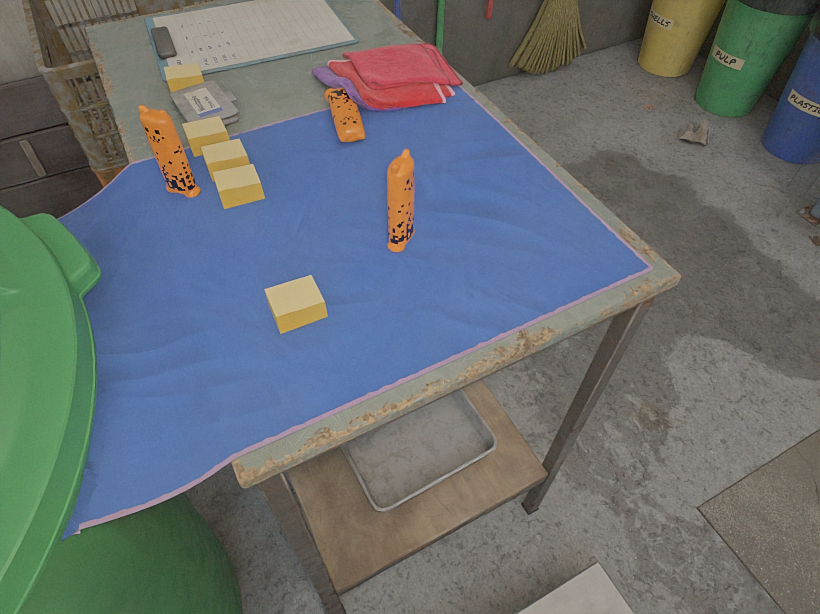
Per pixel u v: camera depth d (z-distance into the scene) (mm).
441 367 534
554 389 1408
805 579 1131
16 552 359
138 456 488
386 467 1040
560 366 1451
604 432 1335
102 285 612
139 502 466
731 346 1493
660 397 1395
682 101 2230
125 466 480
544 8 2131
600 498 1237
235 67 873
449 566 1148
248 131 770
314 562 741
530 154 741
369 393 515
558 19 2163
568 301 585
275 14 983
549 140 2063
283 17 976
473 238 642
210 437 493
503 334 558
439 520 984
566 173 718
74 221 697
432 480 1025
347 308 577
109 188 723
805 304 1584
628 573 1141
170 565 697
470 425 1093
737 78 2035
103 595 500
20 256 518
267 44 916
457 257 623
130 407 514
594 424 1348
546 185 701
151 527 647
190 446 495
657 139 2070
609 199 1860
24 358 446
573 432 902
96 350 545
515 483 1026
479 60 2206
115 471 475
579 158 1997
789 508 1220
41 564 381
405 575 1137
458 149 747
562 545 1174
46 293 491
